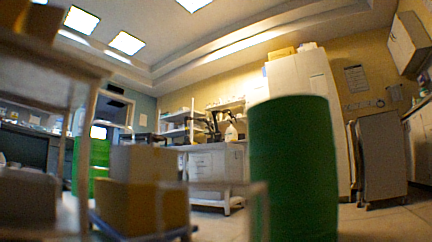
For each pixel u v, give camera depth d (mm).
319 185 783
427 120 895
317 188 779
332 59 2436
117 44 3135
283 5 2334
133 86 4186
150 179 852
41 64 451
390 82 1812
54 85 665
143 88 4325
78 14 2195
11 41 321
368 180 1176
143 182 818
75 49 2741
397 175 1006
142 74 4038
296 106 912
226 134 2813
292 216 767
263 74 2940
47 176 763
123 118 4294
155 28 2875
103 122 1279
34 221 391
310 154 830
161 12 2527
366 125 1295
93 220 825
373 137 1232
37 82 610
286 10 2287
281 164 870
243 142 2424
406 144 1392
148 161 867
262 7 2457
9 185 352
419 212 618
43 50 429
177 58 3528
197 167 2779
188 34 3096
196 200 1935
